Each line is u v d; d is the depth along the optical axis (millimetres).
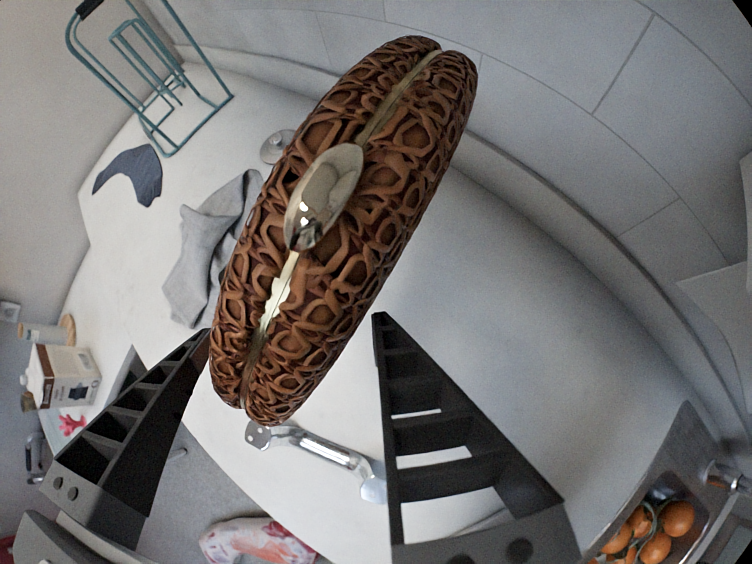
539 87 153
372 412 280
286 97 397
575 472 224
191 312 321
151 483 50
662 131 96
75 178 456
